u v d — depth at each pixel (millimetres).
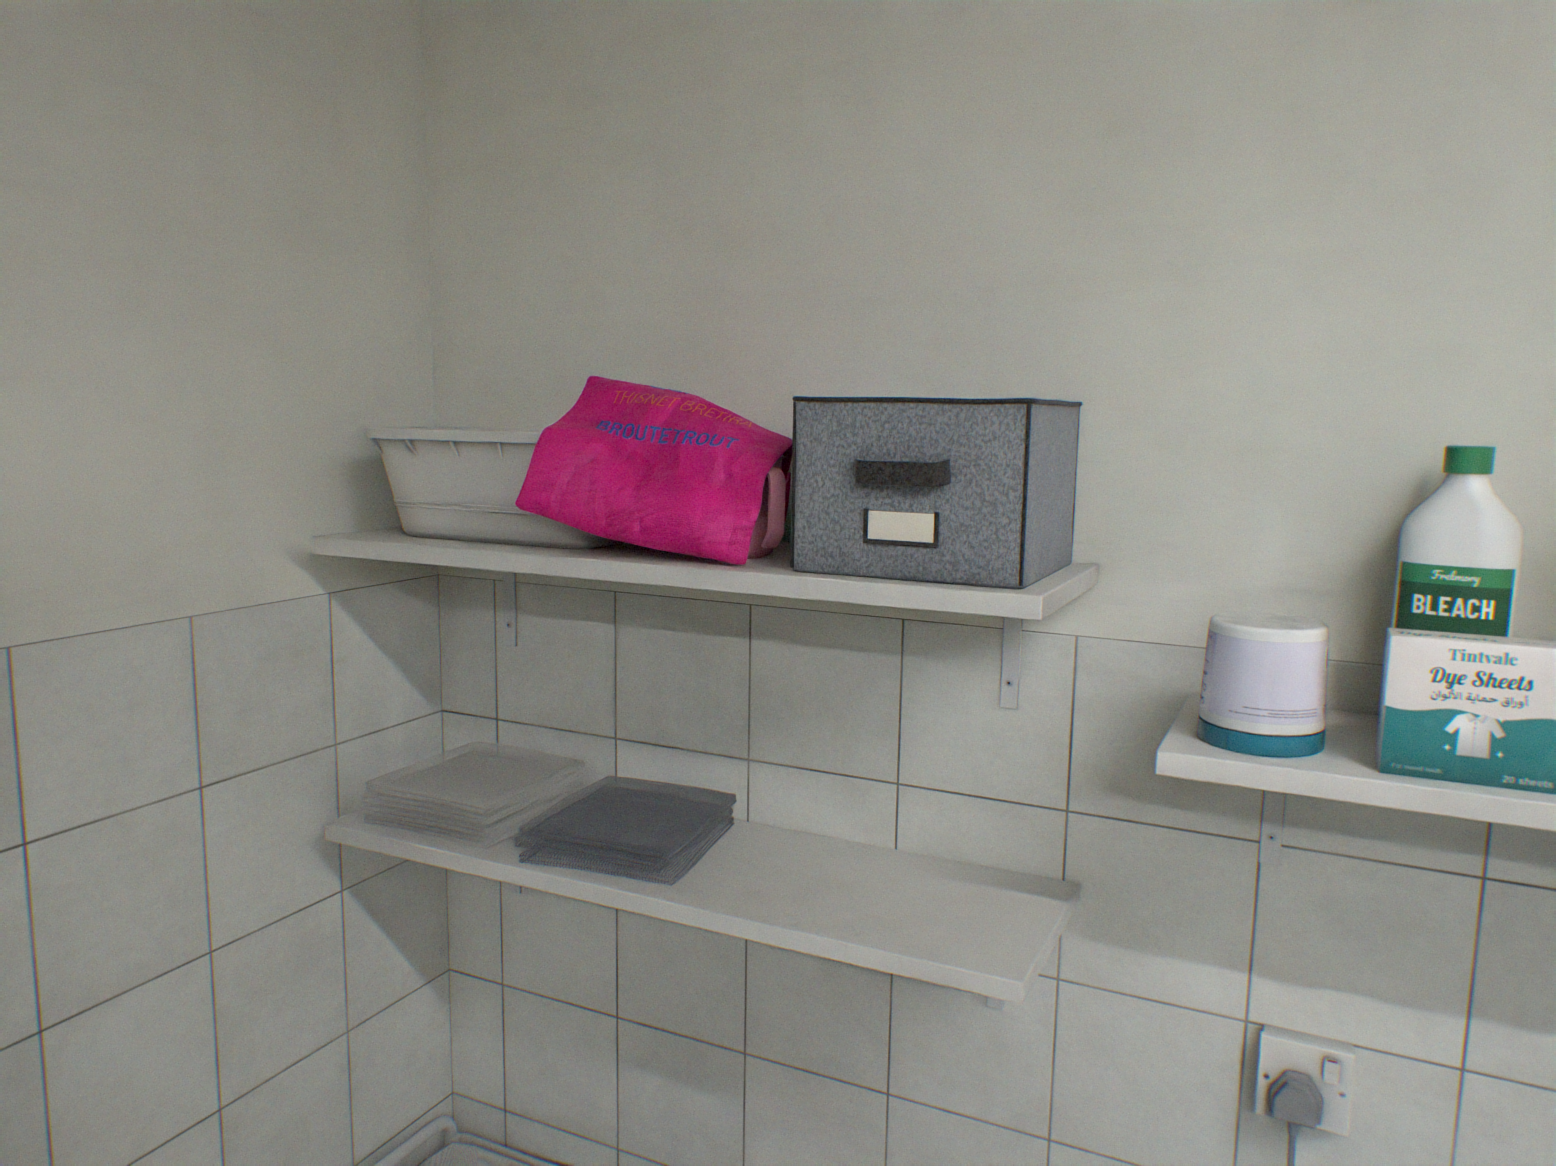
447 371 1607
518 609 1605
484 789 1455
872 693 1386
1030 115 1223
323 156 1420
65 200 1143
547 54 1472
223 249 1306
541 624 1591
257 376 1359
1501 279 1059
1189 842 1245
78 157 1151
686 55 1388
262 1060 1445
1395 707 944
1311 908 1199
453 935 1737
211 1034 1374
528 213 1515
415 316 1580
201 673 1323
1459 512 1017
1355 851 1174
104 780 1227
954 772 1353
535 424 1553
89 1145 1245
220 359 1313
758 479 1176
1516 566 1008
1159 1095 1294
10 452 1115
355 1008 1581
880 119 1294
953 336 1288
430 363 1613
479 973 1723
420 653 1640
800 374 1375
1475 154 1056
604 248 1472
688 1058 1574
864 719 1395
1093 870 1295
